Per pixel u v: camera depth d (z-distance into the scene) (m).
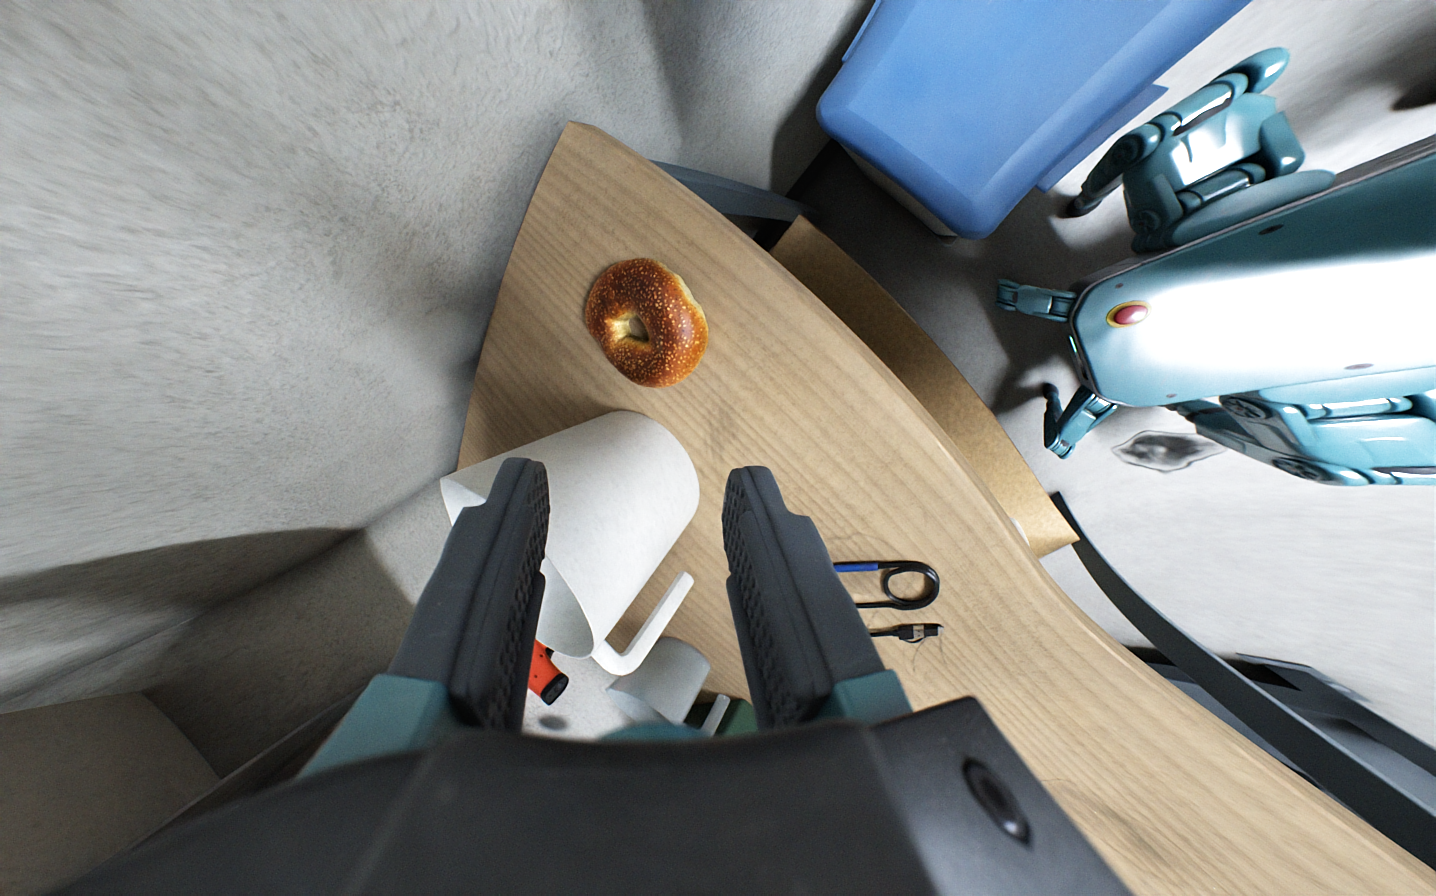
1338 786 0.454
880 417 0.254
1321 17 0.563
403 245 0.267
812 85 0.533
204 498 0.273
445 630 0.054
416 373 0.406
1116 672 0.226
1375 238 0.462
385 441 0.432
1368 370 0.496
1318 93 0.575
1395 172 0.448
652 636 0.299
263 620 0.380
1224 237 0.481
